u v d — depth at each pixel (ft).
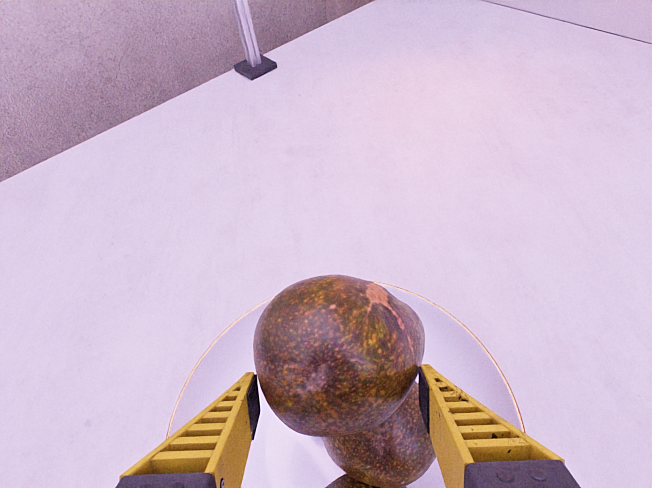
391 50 2.611
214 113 2.384
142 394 1.355
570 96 2.098
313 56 2.680
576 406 1.181
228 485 0.480
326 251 1.645
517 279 1.464
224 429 0.506
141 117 2.449
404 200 1.772
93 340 1.508
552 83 2.187
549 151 1.860
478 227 1.633
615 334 1.299
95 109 3.701
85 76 3.516
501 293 1.437
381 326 0.583
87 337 1.519
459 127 2.043
